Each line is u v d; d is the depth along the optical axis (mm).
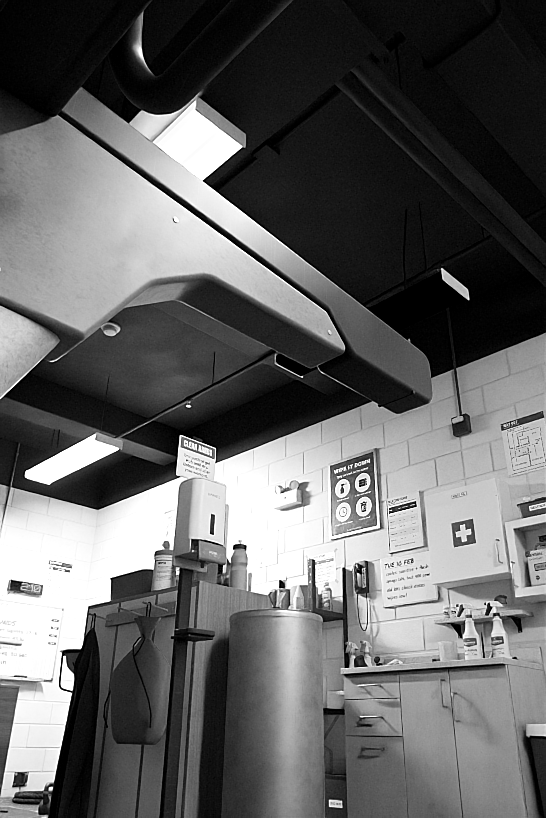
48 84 687
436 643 4012
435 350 4779
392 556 4460
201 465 2396
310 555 4995
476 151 3536
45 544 7030
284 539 5254
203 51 617
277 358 4150
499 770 3102
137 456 6669
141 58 688
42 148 706
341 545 4808
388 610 4337
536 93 2875
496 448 4158
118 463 7623
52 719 6514
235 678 2193
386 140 3482
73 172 726
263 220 4034
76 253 694
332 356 1007
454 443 4396
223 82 2482
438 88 3200
